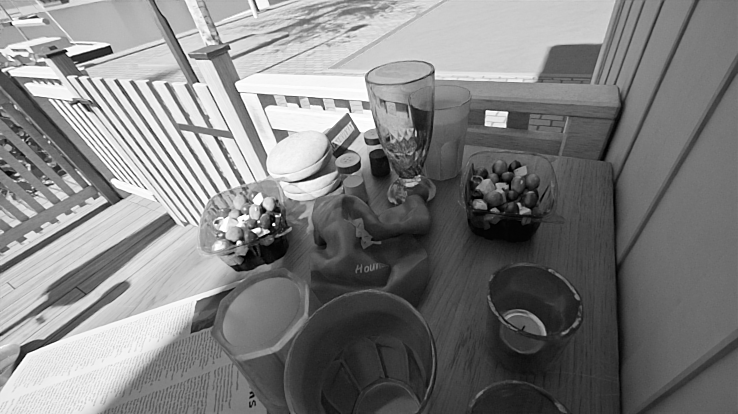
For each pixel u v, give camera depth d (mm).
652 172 300
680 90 292
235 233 376
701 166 221
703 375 167
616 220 401
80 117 1792
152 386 302
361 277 337
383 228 360
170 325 353
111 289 1638
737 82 201
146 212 2152
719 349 155
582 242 363
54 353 346
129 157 1621
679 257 222
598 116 524
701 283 180
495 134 645
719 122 211
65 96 1603
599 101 515
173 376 306
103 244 1943
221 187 1331
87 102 1342
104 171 2192
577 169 466
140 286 406
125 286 1641
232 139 1047
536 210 358
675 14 361
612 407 240
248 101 928
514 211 341
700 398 165
